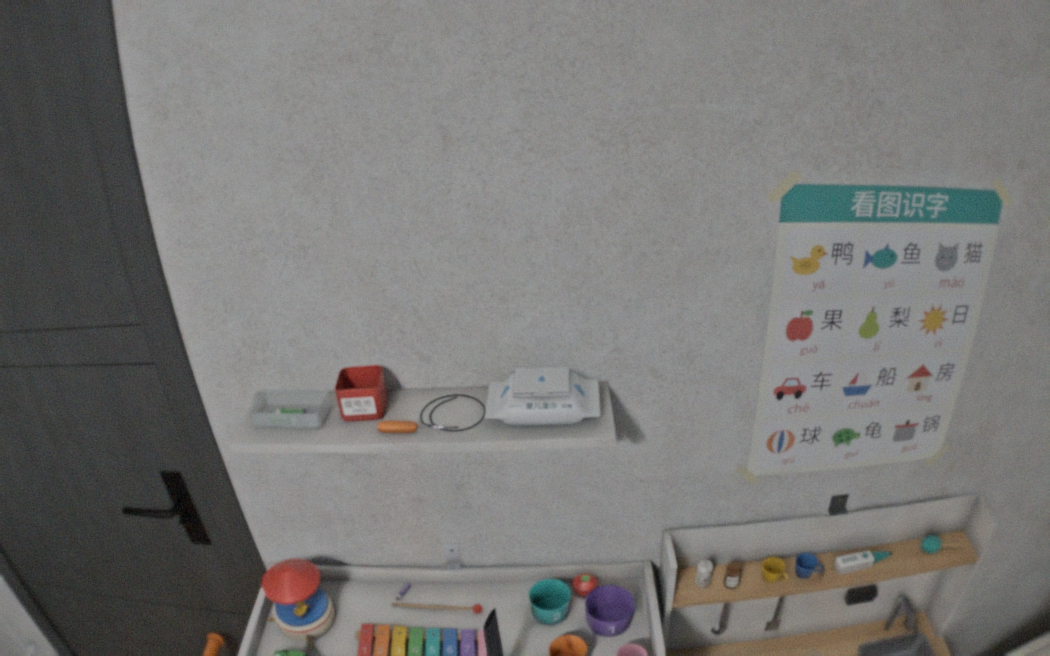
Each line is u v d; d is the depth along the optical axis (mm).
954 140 955
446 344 1139
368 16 891
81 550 1435
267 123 962
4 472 1323
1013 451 1265
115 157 965
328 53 914
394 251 1061
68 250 1054
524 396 1057
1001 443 1252
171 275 1080
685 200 1019
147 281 1071
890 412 1205
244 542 1363
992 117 931
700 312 1108
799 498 1305
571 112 958
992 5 843
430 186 1011
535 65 926
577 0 882
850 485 1292
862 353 1142
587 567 1356
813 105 943
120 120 937
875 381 1171
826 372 1161
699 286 1086
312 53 914
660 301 1099
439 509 1315
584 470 1265
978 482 1304
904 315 1106
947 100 925
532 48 915
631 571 1362
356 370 1132
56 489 1337
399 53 917
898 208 1013
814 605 1446
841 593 1429
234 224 1038
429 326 1123
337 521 1338
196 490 1311
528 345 1139
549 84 939
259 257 1065
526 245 1056
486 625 1067
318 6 881
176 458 1271
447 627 1279
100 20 857
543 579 1373
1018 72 891
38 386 1197
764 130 964
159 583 1471
